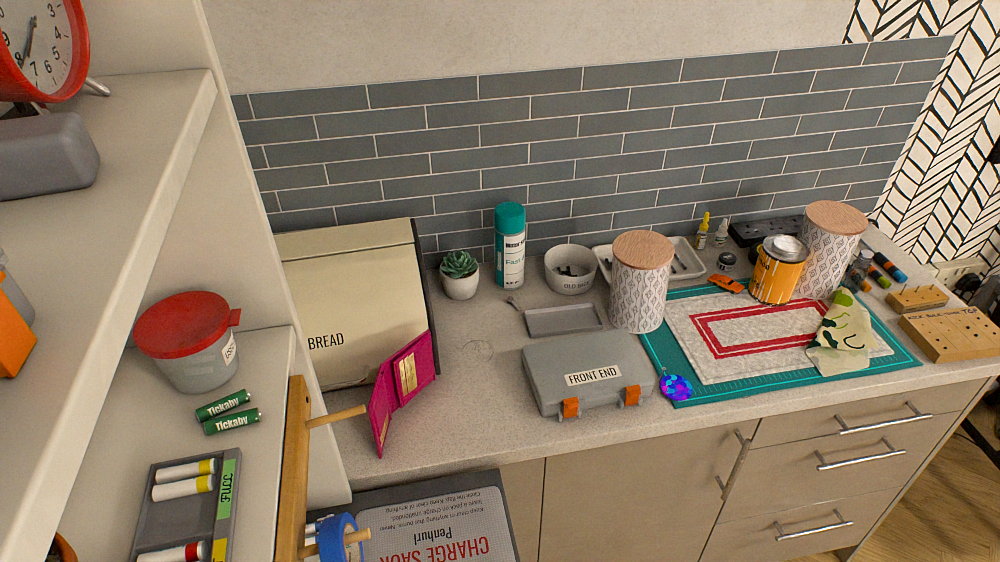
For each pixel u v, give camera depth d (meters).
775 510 1.430
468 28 1.052
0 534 0.203
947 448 2.062
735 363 1.151
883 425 1.179
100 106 0.452
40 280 0.301
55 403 0.244
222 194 0.585
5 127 0.348
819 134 1.351
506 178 1.258
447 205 1.270
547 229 1.365
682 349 1.180
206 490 0.532
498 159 1.225
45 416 0.239
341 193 1.202
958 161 1.494
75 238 0.327
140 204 0.352
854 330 1.204
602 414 1.069
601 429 1.045
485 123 1.171
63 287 0.297
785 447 1.244
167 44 0.492
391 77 1.079
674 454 1.172
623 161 1.290
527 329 1.229
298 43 1.012
